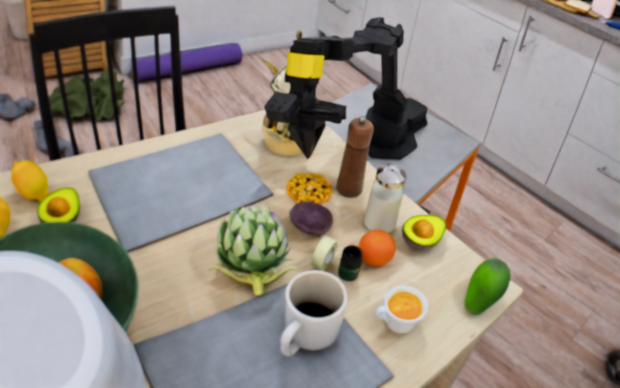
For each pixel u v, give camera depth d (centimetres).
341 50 86.6
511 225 187.9
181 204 72.4
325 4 298.1
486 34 215.8
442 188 202.3
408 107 148.0
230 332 53.3
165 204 71.1
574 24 182.3
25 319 19.7
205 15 244.3
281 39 289.2
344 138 133.3
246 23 266.8
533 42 199.5
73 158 73.2
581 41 184.5
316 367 52.1
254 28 272.4
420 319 59.8
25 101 166.0
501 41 205.4
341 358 54.4
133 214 66.6
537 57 198.8
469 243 173.4
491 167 225.0
